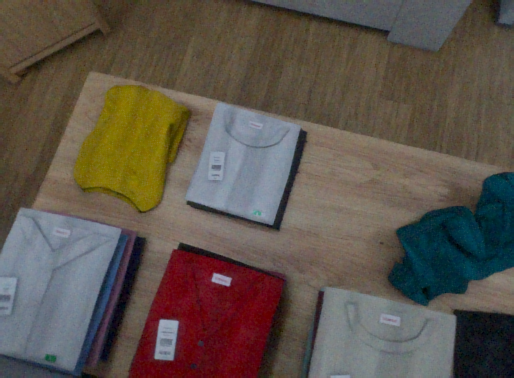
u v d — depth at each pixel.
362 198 0.981
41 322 0.757
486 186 0.896
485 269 0.886
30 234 0.792
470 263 0.865
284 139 0.939
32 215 0.808
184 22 2.052
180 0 2.083
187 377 0.723
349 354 0.685
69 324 0.759
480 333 0.862
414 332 0.693
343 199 0.980
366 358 0.682
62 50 2.010
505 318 0.874
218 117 0.950
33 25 1.762
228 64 1.998
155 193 0.964
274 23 2.055
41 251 0.785
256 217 0.897
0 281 0.769
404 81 1.983
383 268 0.942
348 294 0.710
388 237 0.959
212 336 0.744
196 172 0.920
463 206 0.893
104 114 0.984
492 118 1.940
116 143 0.962
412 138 1.913
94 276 0.779
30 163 1.871
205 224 0.963
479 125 1.931
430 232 0.891
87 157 0.963
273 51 2.017
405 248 0.877
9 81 1.969
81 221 0.803
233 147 0.931
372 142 1.015
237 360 0.737
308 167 0.998
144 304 0.919
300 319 0.914
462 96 1.966
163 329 0.739
